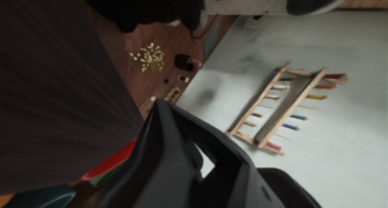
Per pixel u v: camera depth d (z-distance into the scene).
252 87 0.358
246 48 0.384
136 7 0.064
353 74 0.278
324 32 0.313
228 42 0.412
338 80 0.276
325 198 0.262
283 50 0.342
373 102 0.260
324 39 0.310
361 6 0.282
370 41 0.277
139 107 0.230
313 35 0.321
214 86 0.403
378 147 0.246
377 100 0.258
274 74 0.341
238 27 0.407
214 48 0.407
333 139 0.274
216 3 0.152
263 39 0.368
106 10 0.081
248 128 0.343
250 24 0.370
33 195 0.119
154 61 0.178
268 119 0.329
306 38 0.326
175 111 0.051
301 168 0.286
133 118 0.086
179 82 0.329
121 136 0.086
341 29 0.301
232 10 0.153
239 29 0.404
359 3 0.278
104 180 0.213
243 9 0.146
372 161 0.246
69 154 0.053
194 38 0.230
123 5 0.066
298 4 0.107
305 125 0.297
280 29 0.355
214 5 0.156
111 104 0.058
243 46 0.389
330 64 0.297
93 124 0.055
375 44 0.273
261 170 0.077
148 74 0.187
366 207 0.238
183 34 0.198
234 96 0.373
